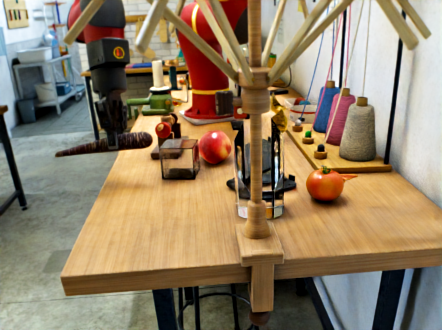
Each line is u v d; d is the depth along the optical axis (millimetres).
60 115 5721
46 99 5565
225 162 1106
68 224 2747
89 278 660
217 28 609
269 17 2592
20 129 5116
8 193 3254
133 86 4570
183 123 1487
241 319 1899
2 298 2046
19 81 5288
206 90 1458
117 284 672
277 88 2110
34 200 3113
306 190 936
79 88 6987
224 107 600
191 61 1415
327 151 1123
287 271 700
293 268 699
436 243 727
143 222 809
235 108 1359
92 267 672
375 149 1060
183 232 771
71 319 1906
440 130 833
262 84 571
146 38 360
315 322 1875
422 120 900
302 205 867
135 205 878
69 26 930
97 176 3522
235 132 1367
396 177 1005
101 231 780
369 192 924
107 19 835
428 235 752
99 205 882
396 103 1015
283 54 530
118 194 932
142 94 4630
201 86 1455
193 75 1449
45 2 5838
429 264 731
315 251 707
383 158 1124
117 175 1038
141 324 1875
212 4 435
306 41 572
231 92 592
